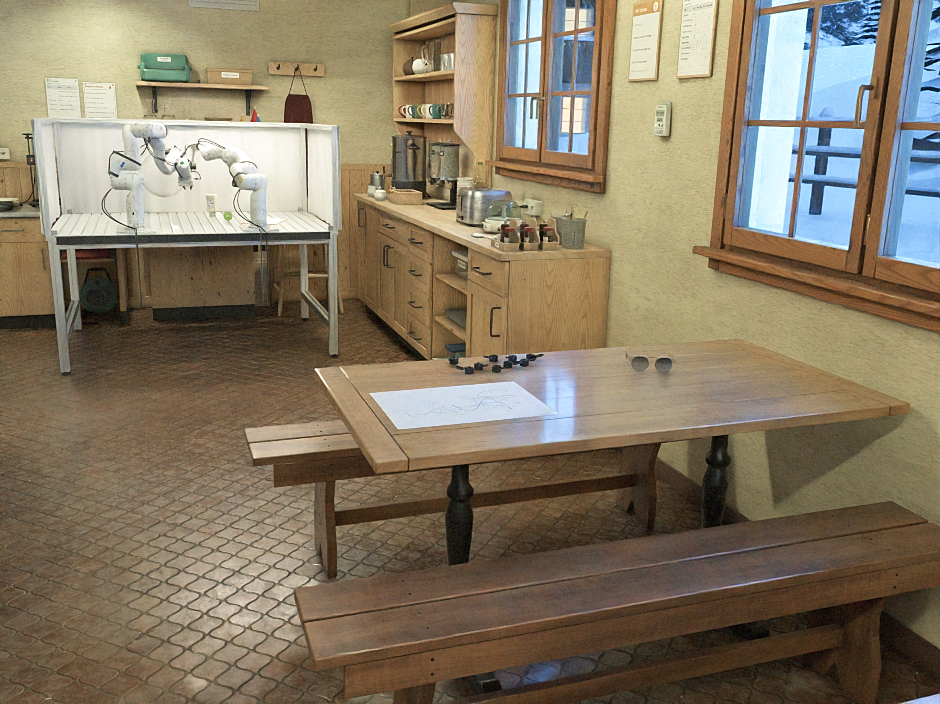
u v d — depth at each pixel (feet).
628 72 12.468
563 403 7.613
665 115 11.463
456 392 7.835
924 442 7.966
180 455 12.690
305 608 6.124
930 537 7.451
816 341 9.206
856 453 8.767
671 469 11.997
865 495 8.687
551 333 13.247
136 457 12.575
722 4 10.350
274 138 20.138
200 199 19.880
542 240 13.215
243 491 11.539
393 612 6.104
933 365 7.821
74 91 20.400
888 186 8.049
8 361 17.143
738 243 10.153
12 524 10.455
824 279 8.652
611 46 12.774
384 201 19.936
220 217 19.015
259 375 16.671
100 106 20.658
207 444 13.139
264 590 9.155
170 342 18.880
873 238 8.232
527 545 10.281
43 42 19.981
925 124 7.681
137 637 8.279
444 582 6.517
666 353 9.370
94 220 17.918
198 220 18.714
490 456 6.527
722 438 8.727
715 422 7.231
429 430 6.866
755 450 10.281
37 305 19.535
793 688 7.787
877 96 8.082
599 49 13.029
